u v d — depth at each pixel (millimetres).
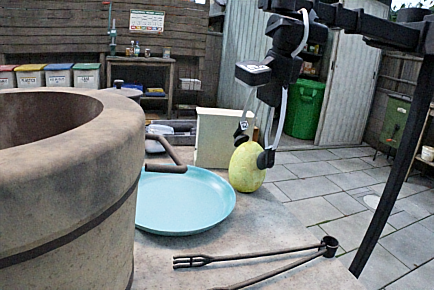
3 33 2650
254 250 404
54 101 282
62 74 2719
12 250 108
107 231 172
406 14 555
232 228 454
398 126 2473
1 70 2399
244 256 369
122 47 3286
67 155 127
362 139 3390
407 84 2847
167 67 3541
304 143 3179
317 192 2021
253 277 349
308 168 2460
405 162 612
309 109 3143
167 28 3396
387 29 508
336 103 2978
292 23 394
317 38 420
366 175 2427
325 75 4027
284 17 398
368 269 1216
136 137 186
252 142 567
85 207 140
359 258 749
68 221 130
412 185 2288
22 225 108
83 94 272
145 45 3579
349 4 2521
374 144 3408
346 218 1687
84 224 145
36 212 113
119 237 193
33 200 110
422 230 1559
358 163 2728
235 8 3293
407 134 598
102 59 3264
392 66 3037
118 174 165
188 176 598
